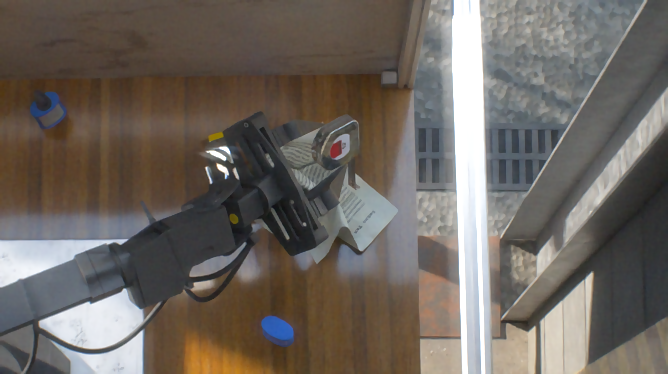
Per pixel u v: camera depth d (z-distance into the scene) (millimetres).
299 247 1633
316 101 1950
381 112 1948
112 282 1488
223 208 1527
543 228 2682
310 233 1617
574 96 2843
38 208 1919
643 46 1667
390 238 1914
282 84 1954
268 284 1902
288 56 1881
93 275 1484
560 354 2368
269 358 1883
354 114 1947
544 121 2832
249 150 1618
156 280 1508
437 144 2821
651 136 1803
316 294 1899
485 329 1112
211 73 1945
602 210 1802
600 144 2096
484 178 1135
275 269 1905
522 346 2743
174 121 1943
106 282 1487
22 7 1683
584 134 2044
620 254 1898
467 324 1113
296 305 1896
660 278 1667
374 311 1896
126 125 1942
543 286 2367
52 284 1476
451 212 2796
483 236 1126
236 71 1939
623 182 1656
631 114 1923
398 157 1936
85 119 1943
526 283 2770
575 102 2840
